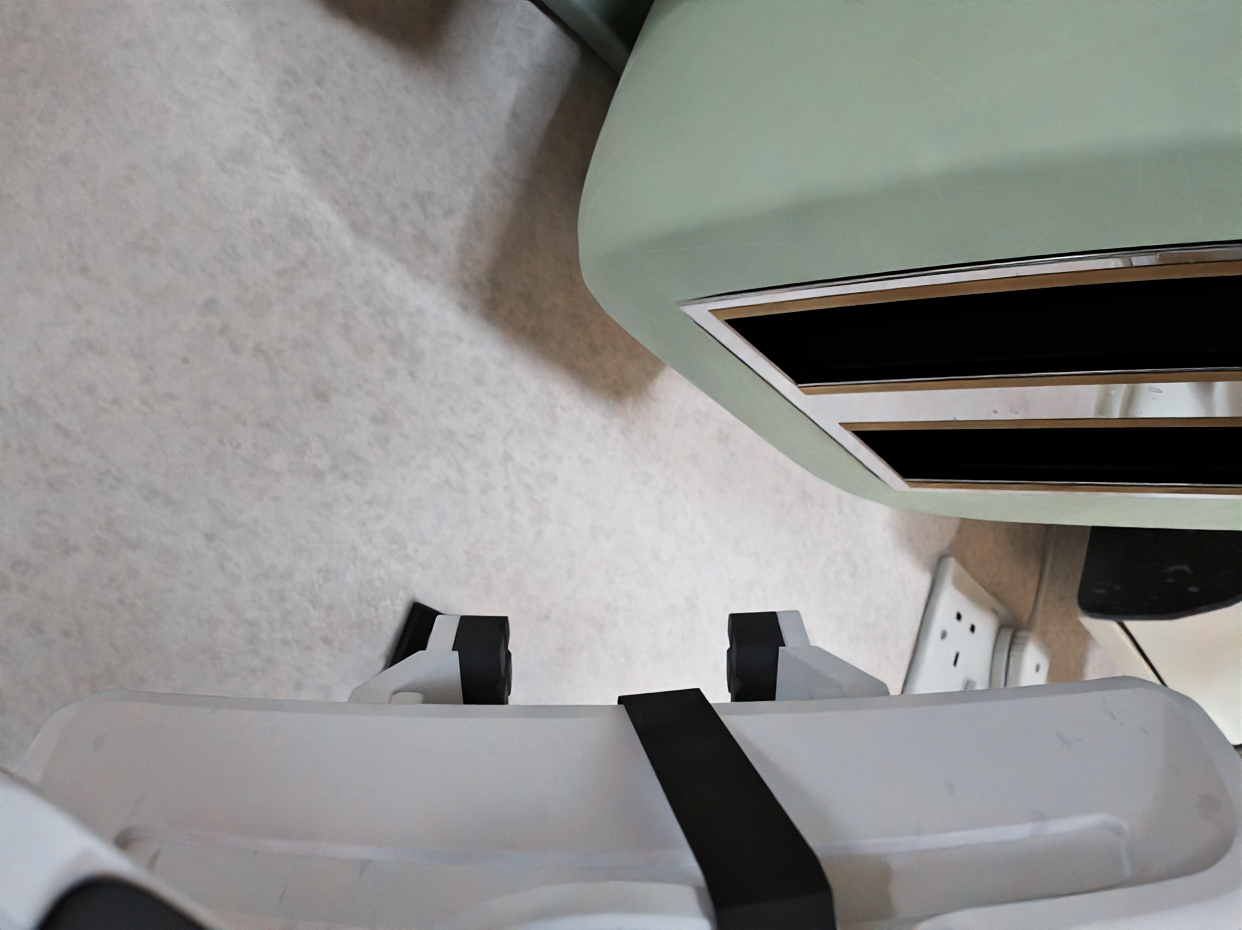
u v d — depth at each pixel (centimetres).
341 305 31.5
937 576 58.4
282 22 29.3
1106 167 15.1
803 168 19.3
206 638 28.5
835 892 12.7
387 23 32.0
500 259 35.9
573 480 38.6
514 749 15.5
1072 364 21.5
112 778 14.2
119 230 26.2
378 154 32.2
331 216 31.1
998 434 28.9
